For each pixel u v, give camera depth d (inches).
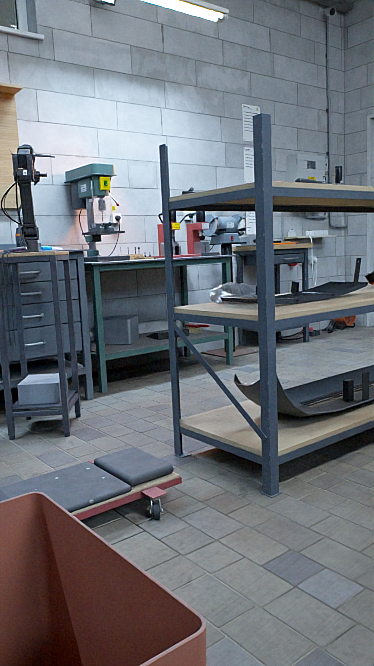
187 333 154.08
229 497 73.98
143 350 139.03
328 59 205.12
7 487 69.93
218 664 44.27
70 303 110.40
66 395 100.80
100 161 152.21
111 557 25.50
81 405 123.04
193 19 167.28
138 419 110.70
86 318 124.78
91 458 90.66
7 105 133.94
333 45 207.73
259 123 66.76
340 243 220.66
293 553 59.80
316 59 202.55
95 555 26.83
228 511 70.07
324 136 209.10
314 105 204.09
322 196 74.76
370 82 204.68
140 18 156.11
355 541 61.62
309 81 201.34
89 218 142.27
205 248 155.79
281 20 189.93
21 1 140.63
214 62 173.68
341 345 181.17
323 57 204.84
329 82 208.17
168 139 165.49
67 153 146.06
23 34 135.11
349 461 84.30
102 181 134.52
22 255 96.91
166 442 96.63
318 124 206.39
